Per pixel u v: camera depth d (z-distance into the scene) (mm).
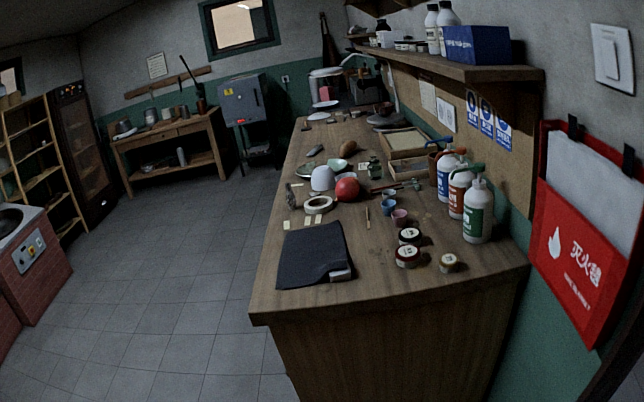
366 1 1847
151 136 3784
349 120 1986
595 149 375
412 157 1252
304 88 4156
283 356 772
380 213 974
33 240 2135
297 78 4101
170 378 1518
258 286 773
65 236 3427
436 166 1018
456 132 997
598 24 274
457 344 764
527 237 666
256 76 3457
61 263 2491
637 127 264
